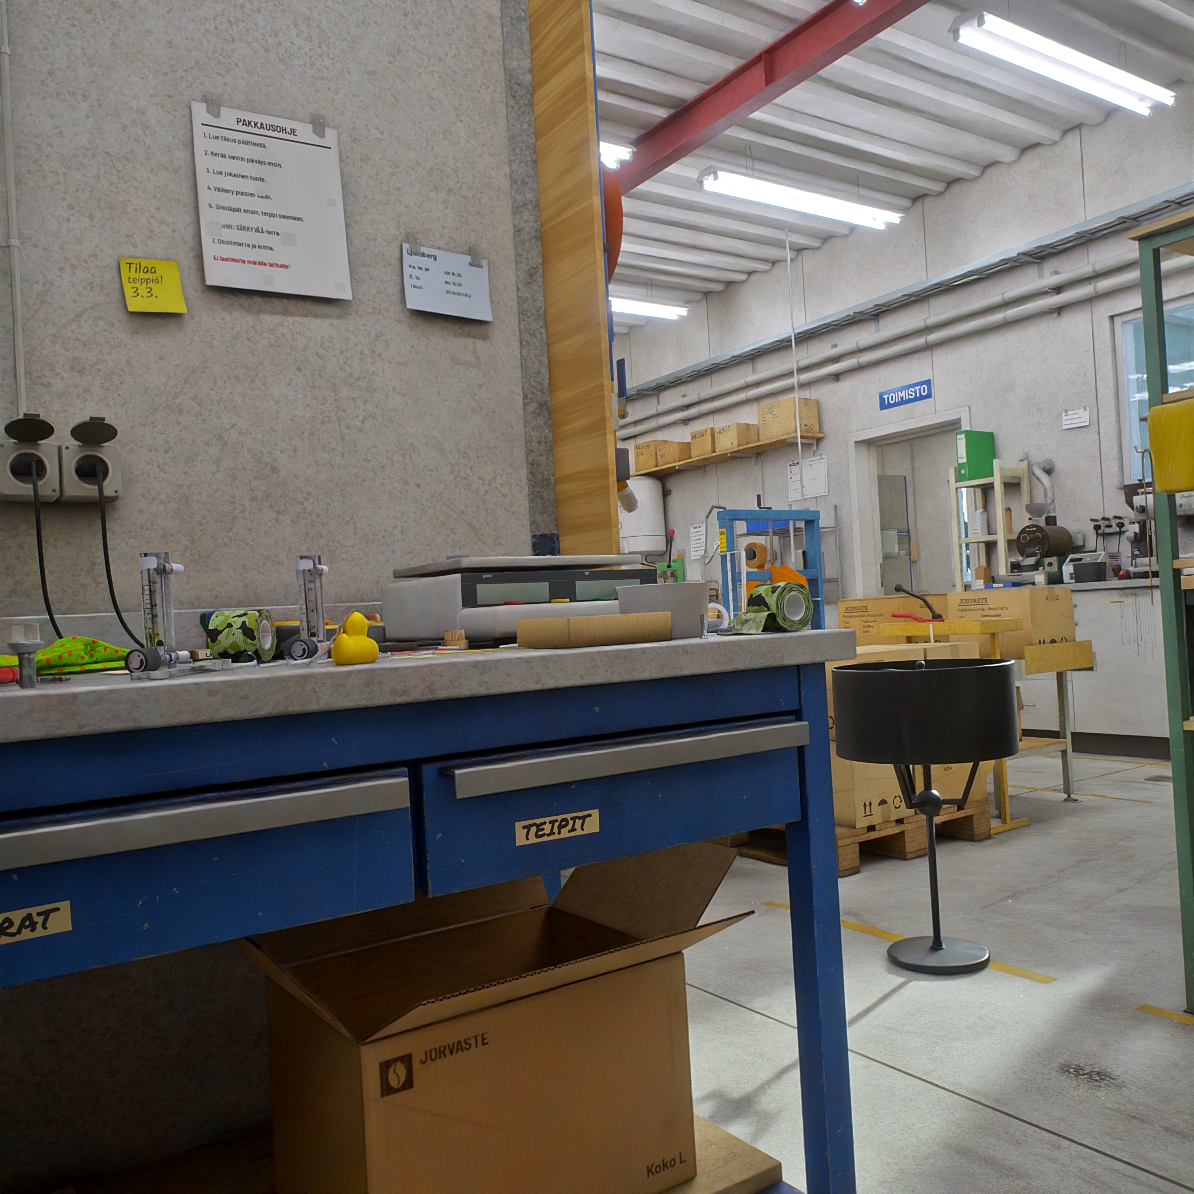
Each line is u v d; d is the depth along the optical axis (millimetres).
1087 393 6274
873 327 7597
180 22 1486
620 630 1056
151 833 763
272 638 1137
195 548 1467
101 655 1147
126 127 1441
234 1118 1464
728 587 5403
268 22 1555
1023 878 3304
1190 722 2169
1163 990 2323
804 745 1162
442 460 1681
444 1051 1071
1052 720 5865
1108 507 6194
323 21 1602
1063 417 6406
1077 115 6023
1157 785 4723
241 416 1510
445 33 1715
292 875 852
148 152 1455
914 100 5731
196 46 1497
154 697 772
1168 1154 1651
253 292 1527
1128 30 5211
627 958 1122
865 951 2696
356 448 1603
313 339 1573
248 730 835
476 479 1713
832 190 6909
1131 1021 2166
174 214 1471
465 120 1729
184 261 1475
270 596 1522
